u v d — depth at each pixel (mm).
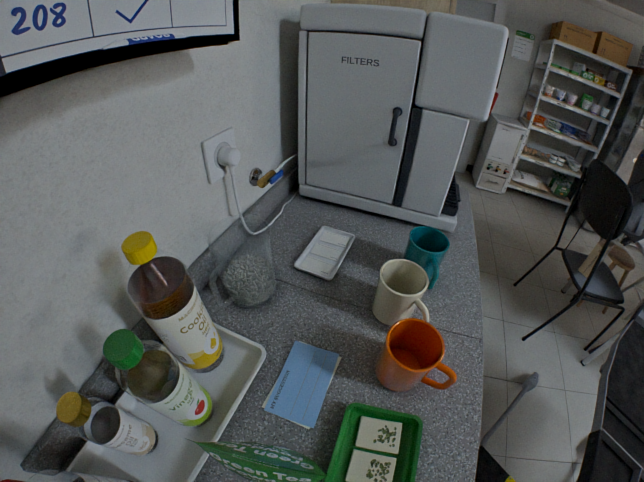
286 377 364
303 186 724
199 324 296
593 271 875
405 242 626
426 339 357
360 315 464
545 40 1770
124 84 248
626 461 256
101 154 251
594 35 1398
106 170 263
